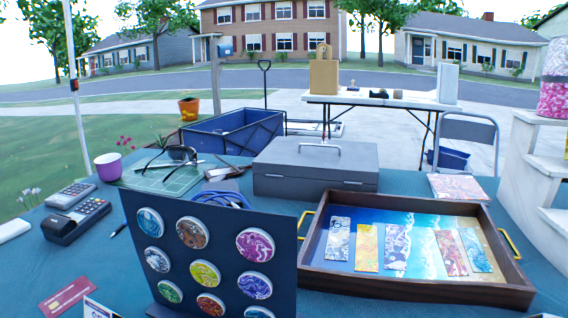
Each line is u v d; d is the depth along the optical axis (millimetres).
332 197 650
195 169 875
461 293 345
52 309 344
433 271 422
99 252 488
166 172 856
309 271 409
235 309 335
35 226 548
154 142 3450
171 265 339
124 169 881
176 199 296
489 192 671
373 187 629
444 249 468
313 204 675
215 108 4452
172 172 796
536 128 479
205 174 814
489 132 1397
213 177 792
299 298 408
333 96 2107
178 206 299
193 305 359
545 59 478
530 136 492
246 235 277
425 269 429
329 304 393
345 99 2081
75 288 388
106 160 816
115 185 770
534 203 462
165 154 1015
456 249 462
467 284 338
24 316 335
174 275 345
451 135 1512
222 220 288
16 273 410
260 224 276
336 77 2101
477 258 428
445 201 569
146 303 383
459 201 560
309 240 476
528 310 327
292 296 300
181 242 318
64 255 464
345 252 491
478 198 618
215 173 824
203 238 295
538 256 422
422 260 452
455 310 345
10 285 386
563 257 384
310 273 410
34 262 437
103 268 446
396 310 367
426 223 557
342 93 2238
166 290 354
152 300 391
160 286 355
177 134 3834
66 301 360
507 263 376
